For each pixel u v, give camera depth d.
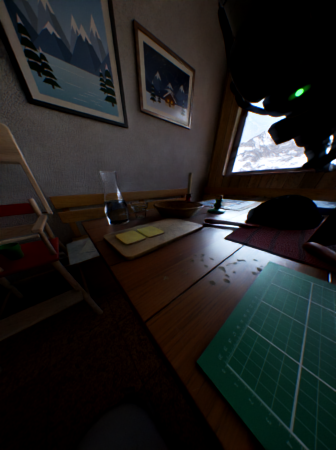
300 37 0.077
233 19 0.085
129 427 0.282
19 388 0.468
